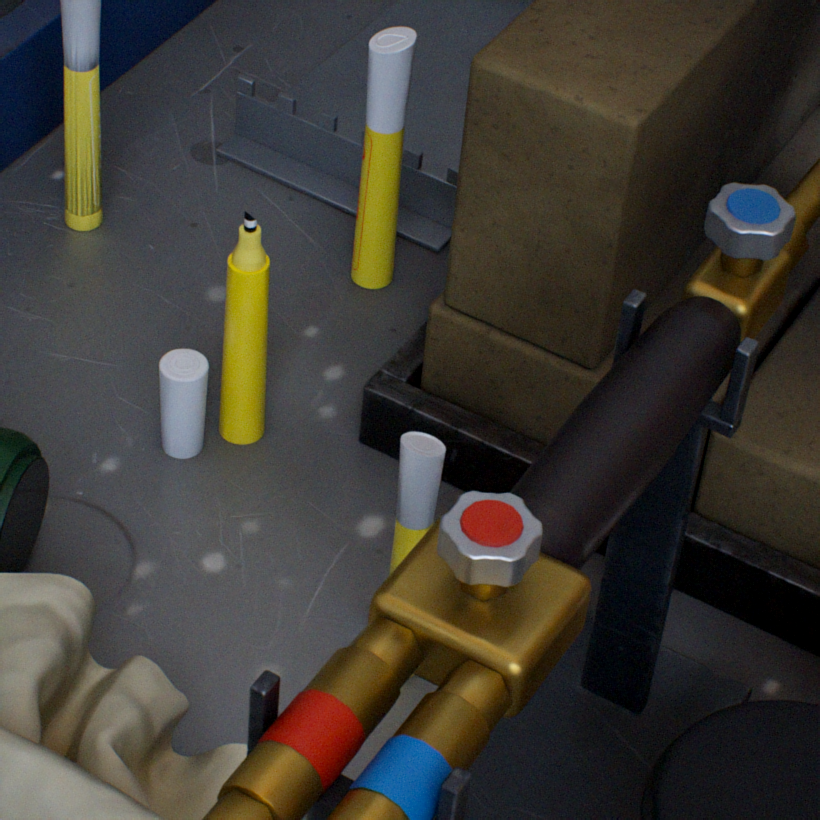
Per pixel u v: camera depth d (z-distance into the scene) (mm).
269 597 880
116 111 1090
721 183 928
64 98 985
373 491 925
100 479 918
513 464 905
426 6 1166
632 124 806
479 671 631
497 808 810
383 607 642
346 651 631
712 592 888
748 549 875
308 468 931
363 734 620
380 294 1010
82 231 1026
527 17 846
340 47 1135
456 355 911
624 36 842
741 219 736
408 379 929
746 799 700
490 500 638
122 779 761
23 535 863
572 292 863
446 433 914
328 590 885
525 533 632
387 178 973
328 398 961
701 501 888
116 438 935
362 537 906
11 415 940
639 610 813
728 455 867
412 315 1002
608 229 837
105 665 851
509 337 894
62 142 1070
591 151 821
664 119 829
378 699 625
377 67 937
